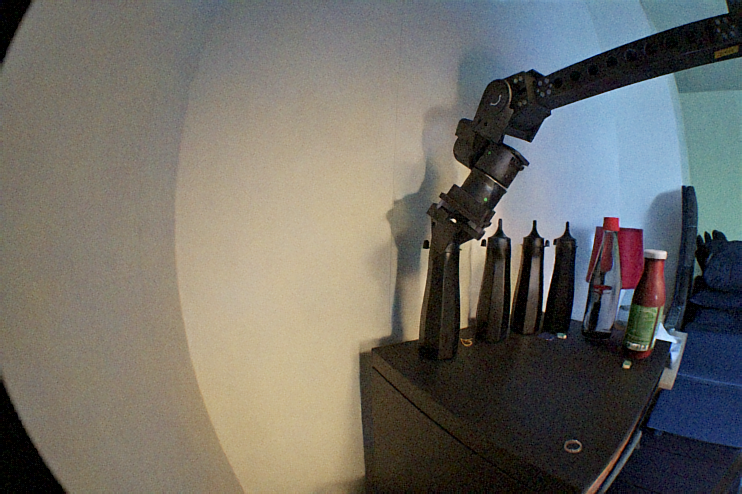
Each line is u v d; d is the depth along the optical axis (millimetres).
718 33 92
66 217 69
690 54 133
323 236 481
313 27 440
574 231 915
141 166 191
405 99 549
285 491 420
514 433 231
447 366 398
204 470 203
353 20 478
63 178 63
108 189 124
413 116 560
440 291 419
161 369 200
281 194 441
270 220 434
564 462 169
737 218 1440
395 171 545
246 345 411
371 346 534
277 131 430
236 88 384
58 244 60
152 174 228
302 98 446
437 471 291
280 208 441
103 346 94
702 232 1857
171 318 285
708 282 593
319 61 454
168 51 190
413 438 344
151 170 224
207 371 368
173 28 178
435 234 405
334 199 488
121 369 110
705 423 453
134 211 181
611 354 368
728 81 1196
